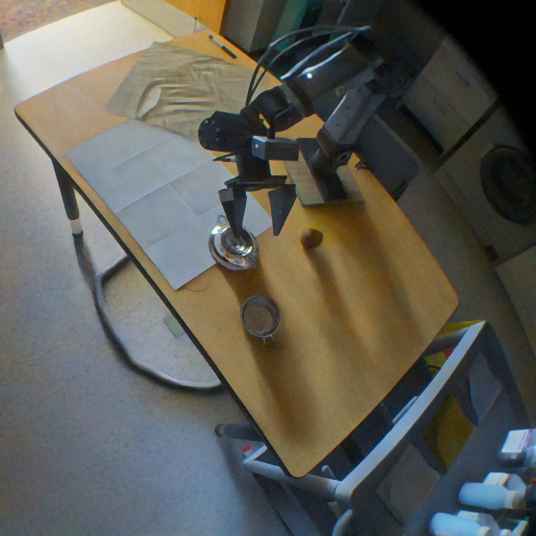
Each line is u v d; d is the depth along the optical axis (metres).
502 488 0.511
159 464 1.461
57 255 1.628
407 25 1.561
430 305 0.791
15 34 1.960
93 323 1.569
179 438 1.480
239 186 0.680
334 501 0.975
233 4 1.554
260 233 0.824
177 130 0.878
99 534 1.409
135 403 1.508
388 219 0.836
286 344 0.775
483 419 0.680
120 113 0.892
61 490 1.444
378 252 0.817
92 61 1.875
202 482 1.445
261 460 1.329
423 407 0.656
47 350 1.550
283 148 0.550
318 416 0.745
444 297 0.795
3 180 1.708
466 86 1.201
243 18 1.591
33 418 1.499
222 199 0.689
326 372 0.763
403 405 1.025
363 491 0.663
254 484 1.439
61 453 1.472
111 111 0.894
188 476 1.451
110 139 0.874
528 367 1.498
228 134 0.586
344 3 1.441
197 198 0.839
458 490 0.649
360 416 0.743
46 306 1.585
